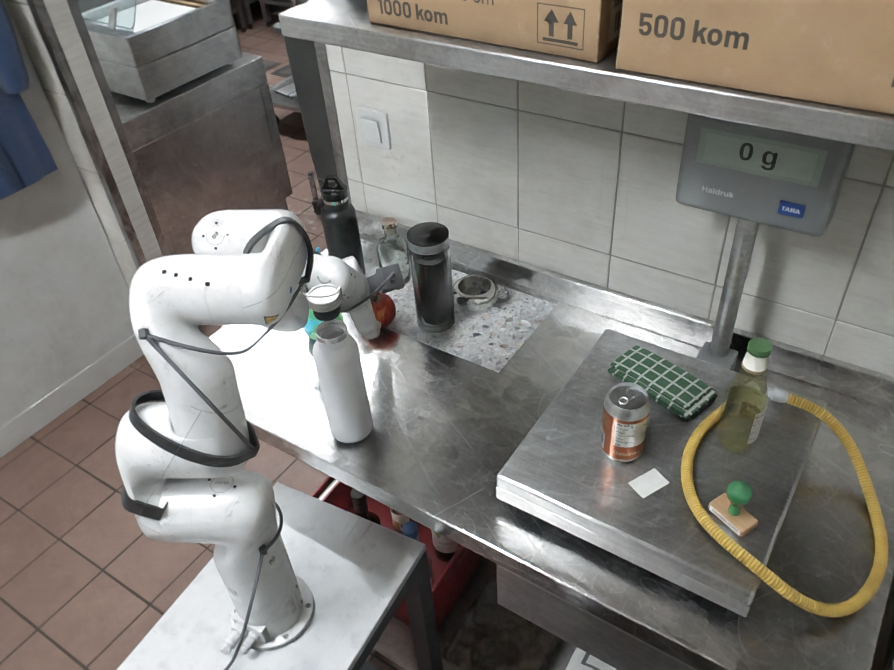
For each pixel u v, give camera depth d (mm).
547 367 1415
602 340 1343
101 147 2322
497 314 1541
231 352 863
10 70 2035
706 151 1094
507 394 1366
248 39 5530
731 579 976
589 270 1502
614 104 1266
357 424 1264
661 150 1267
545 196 1456
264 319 872
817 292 1259
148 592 2099
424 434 1304
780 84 803
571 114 1322
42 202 2359
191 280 856
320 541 1266
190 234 2824
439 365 1436
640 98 887
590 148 1340
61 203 2412
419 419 1331
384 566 1223
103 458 2488
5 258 2317
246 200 3007
